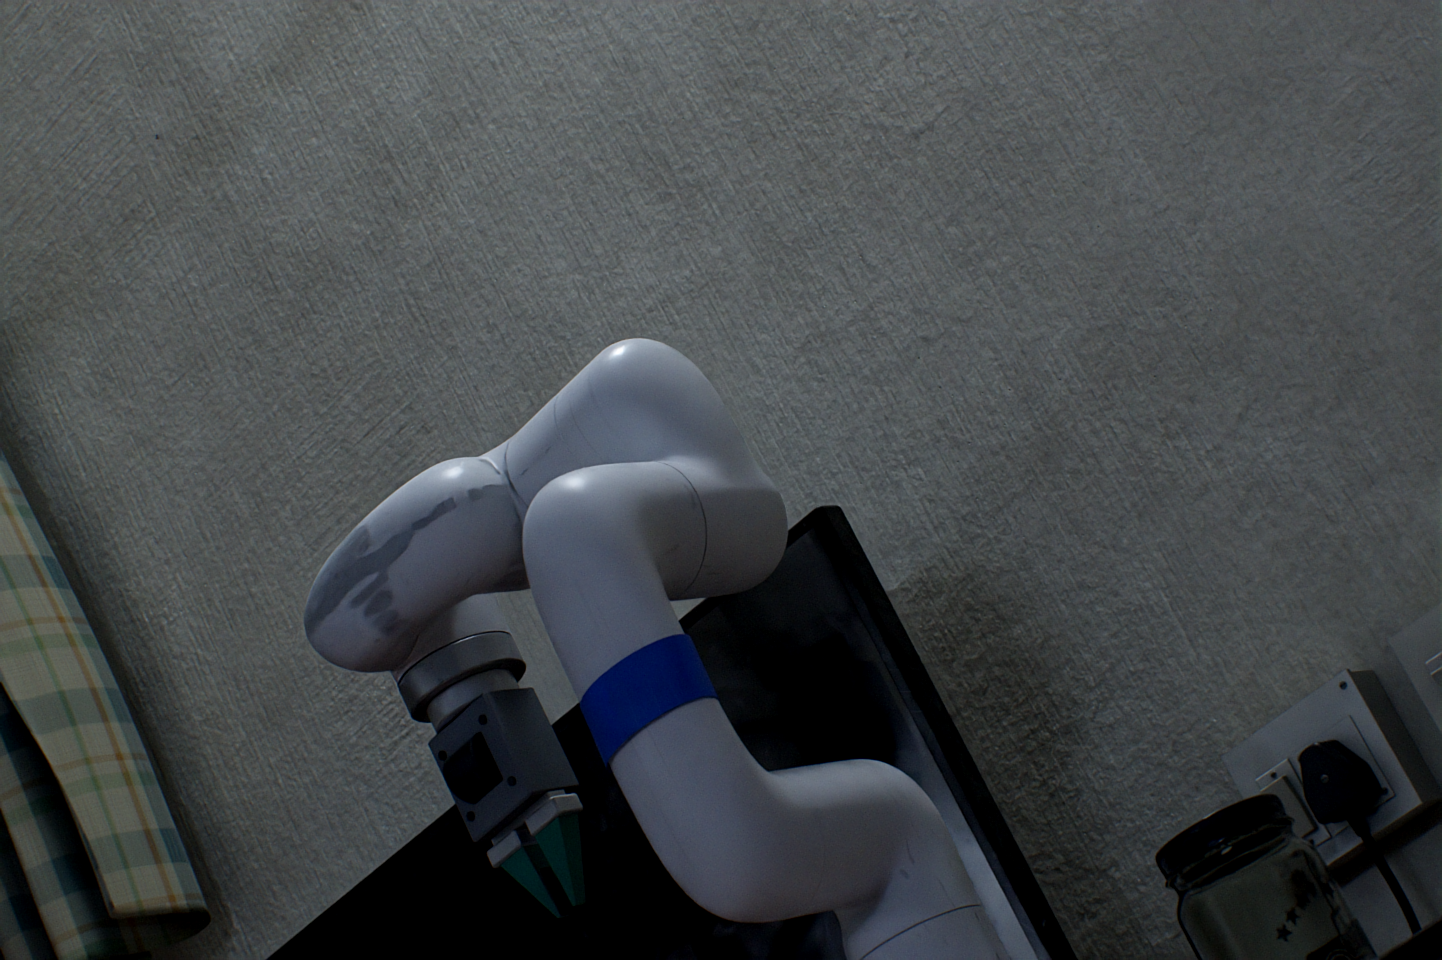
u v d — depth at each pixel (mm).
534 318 2530
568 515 1849
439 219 2593
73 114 2869
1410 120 2066
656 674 1805
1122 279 2199
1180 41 2170
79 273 2865
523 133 2536
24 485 2913
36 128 2900
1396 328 2073
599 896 2257
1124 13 2197
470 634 2071
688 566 1891
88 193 2857
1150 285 2186
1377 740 2046
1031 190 2244
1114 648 2205
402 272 2619
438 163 2593
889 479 2321
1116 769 2204
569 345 2508
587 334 2497
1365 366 2087
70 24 2871
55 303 2885
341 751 2665
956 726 2286
